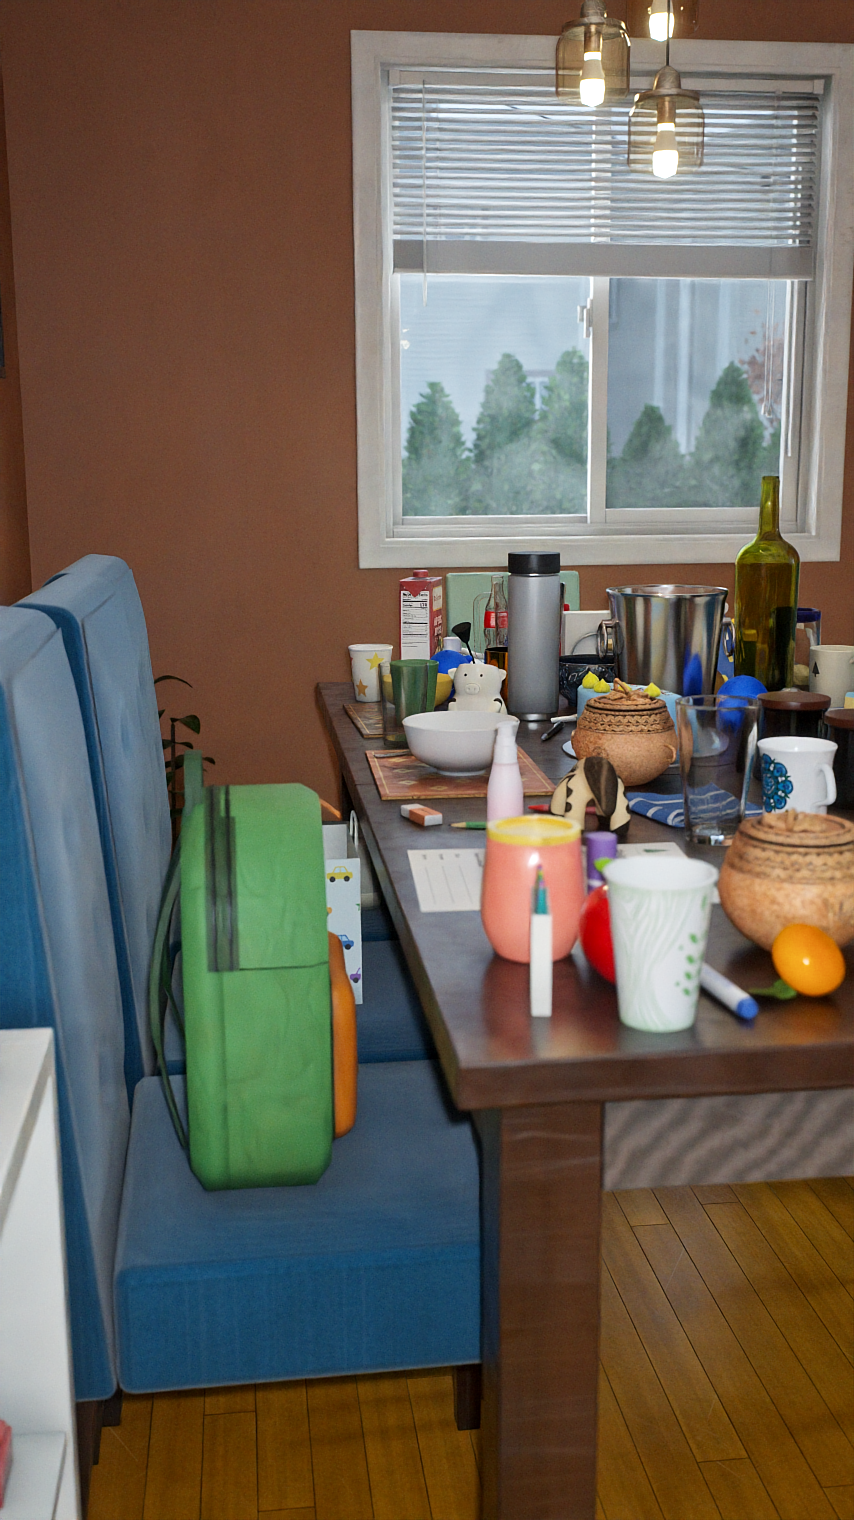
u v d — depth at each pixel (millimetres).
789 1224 2310
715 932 1289
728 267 3700
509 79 3553
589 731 1845
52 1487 1188
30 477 3593
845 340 3749
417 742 1891
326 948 1361
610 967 1138
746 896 1200
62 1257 1234
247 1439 1811
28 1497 1177
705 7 3573
